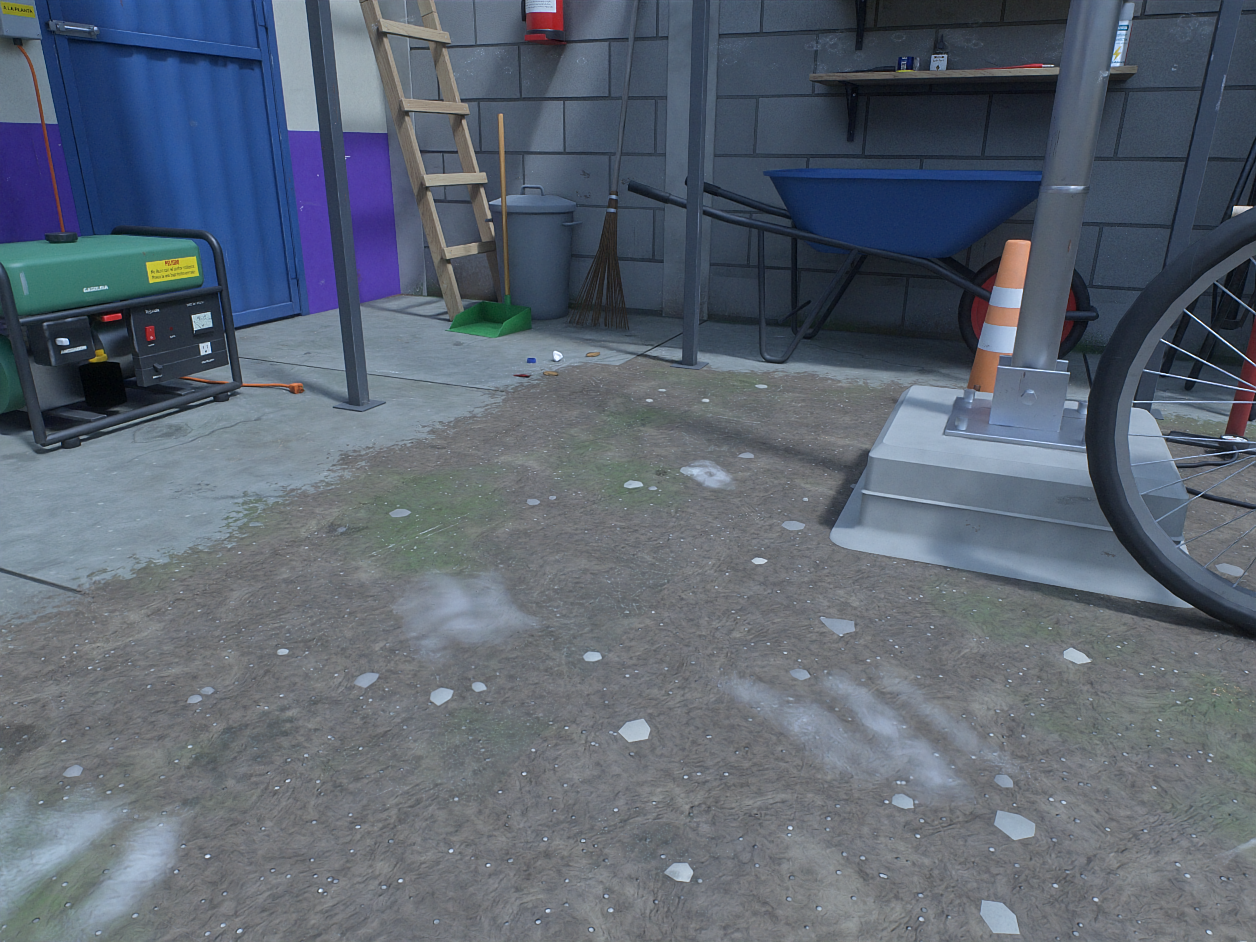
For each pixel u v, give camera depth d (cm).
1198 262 115.9
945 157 309.4
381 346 310.9
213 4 307.6
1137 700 114.0
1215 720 110.2
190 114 305.5
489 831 91.4
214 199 319.5
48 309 198.8
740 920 81.1
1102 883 85.6
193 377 267.7
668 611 134.9
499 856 88.2
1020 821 92.9
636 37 339.0
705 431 220.6
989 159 304.2
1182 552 129.7
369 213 392.5
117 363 222.0
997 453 150.8
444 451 204.1
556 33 337.5
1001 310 218.0
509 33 358.7
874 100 312.3
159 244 222.4
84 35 266.1
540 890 84.2
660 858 88.1
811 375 275.3
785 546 157.2
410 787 97.5
